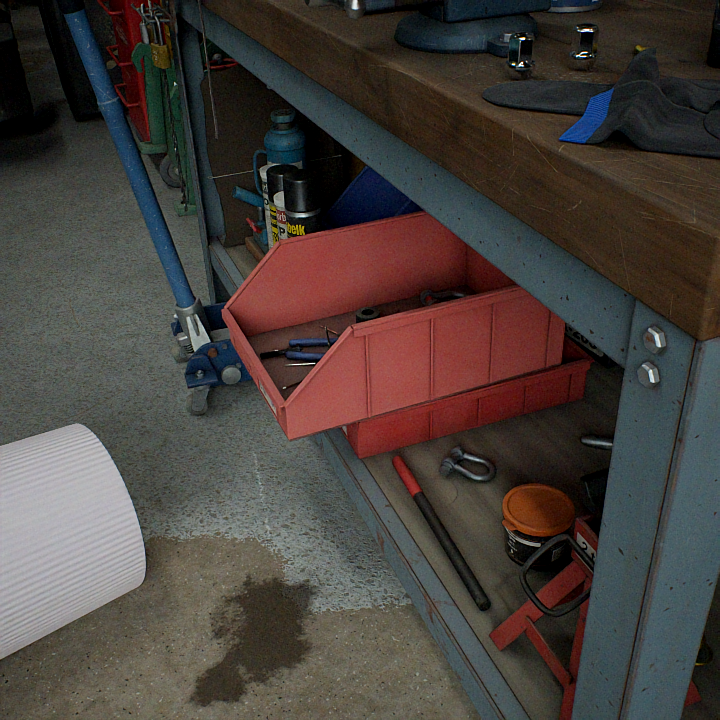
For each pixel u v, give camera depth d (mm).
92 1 3399
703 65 706
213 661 1262
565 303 600
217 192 1988
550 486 1117
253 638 1294
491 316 1248
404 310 1519
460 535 1153
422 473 1266
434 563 1112
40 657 1281
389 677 1225
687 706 920
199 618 1332
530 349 1312
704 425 504
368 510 1218
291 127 1773
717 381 488
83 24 1406
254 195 1860
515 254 651
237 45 1299
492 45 762
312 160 1982
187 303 1758
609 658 647
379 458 1300
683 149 528
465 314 1227
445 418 1321
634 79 592
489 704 937
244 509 1540
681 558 566
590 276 564
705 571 585
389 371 1224
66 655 1282
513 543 1089
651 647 609
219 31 1387
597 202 518
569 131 568
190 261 2434
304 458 1657
